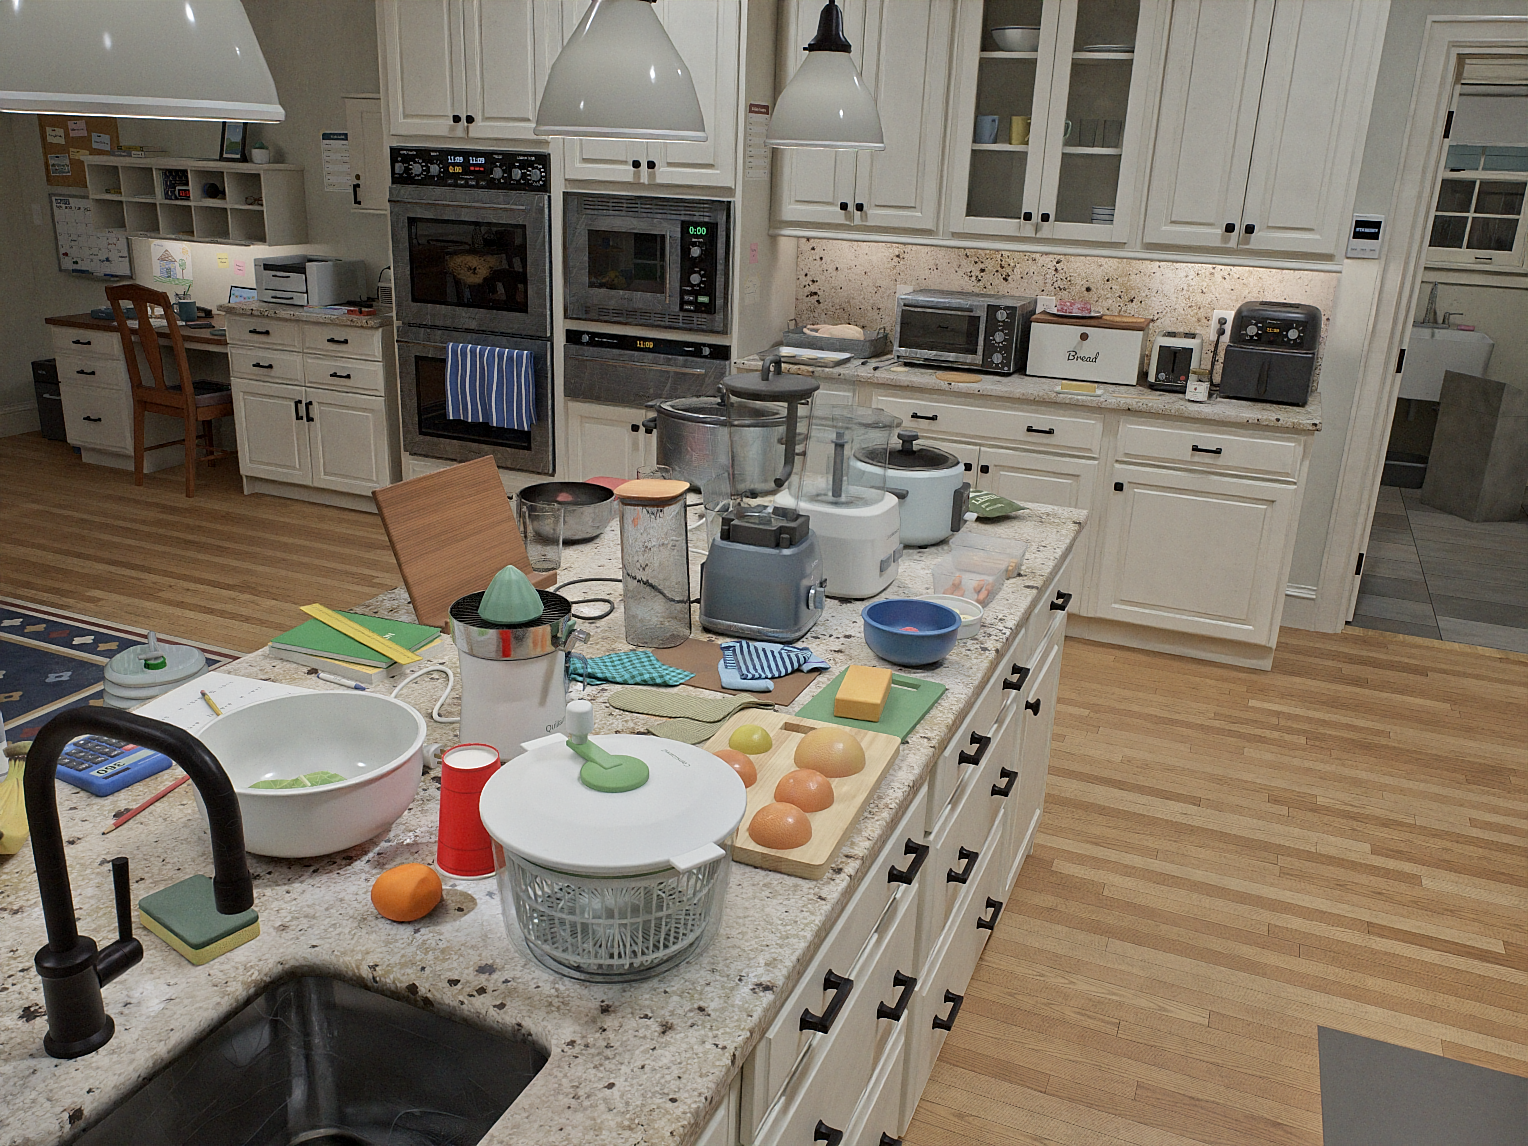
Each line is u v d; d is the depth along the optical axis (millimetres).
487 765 1337
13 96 875
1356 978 2744
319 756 1527
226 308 5685
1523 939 2909
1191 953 2809
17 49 873
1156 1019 2587
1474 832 3376
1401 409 7387
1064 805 3432
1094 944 2827
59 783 1521
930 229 4620
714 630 2060
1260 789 3564
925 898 1916
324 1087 1279
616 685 1859
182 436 6517
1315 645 4663
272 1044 1236
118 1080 1058
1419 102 4195
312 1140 1281
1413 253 4338
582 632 1559
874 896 1572
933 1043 2150
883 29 4490
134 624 4422
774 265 4990
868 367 4713
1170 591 4371
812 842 1419
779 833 1402
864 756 1601
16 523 5478
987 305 4549
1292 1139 2281
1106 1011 2605
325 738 1531
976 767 2147
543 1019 1146
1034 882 3061
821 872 1382
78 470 6351
